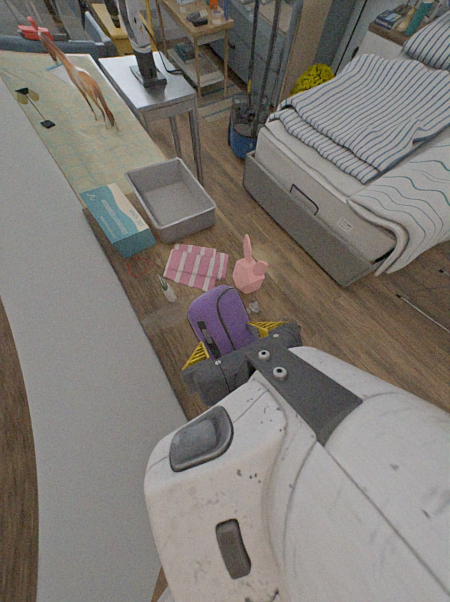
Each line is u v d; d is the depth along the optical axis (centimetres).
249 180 170.0
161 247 57.2
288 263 154.6
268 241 163.2
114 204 53.8
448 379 124.0
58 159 75.1
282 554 6.1
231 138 195.3
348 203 111.2
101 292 34.3
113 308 35.3
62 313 20.4
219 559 7.5
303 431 6.4
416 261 160.9
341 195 116.9
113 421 18.4
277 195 150.0
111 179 73.5
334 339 129.8
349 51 237.6
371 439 5.5
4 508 9.9
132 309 47.9
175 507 7.1
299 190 130.7
